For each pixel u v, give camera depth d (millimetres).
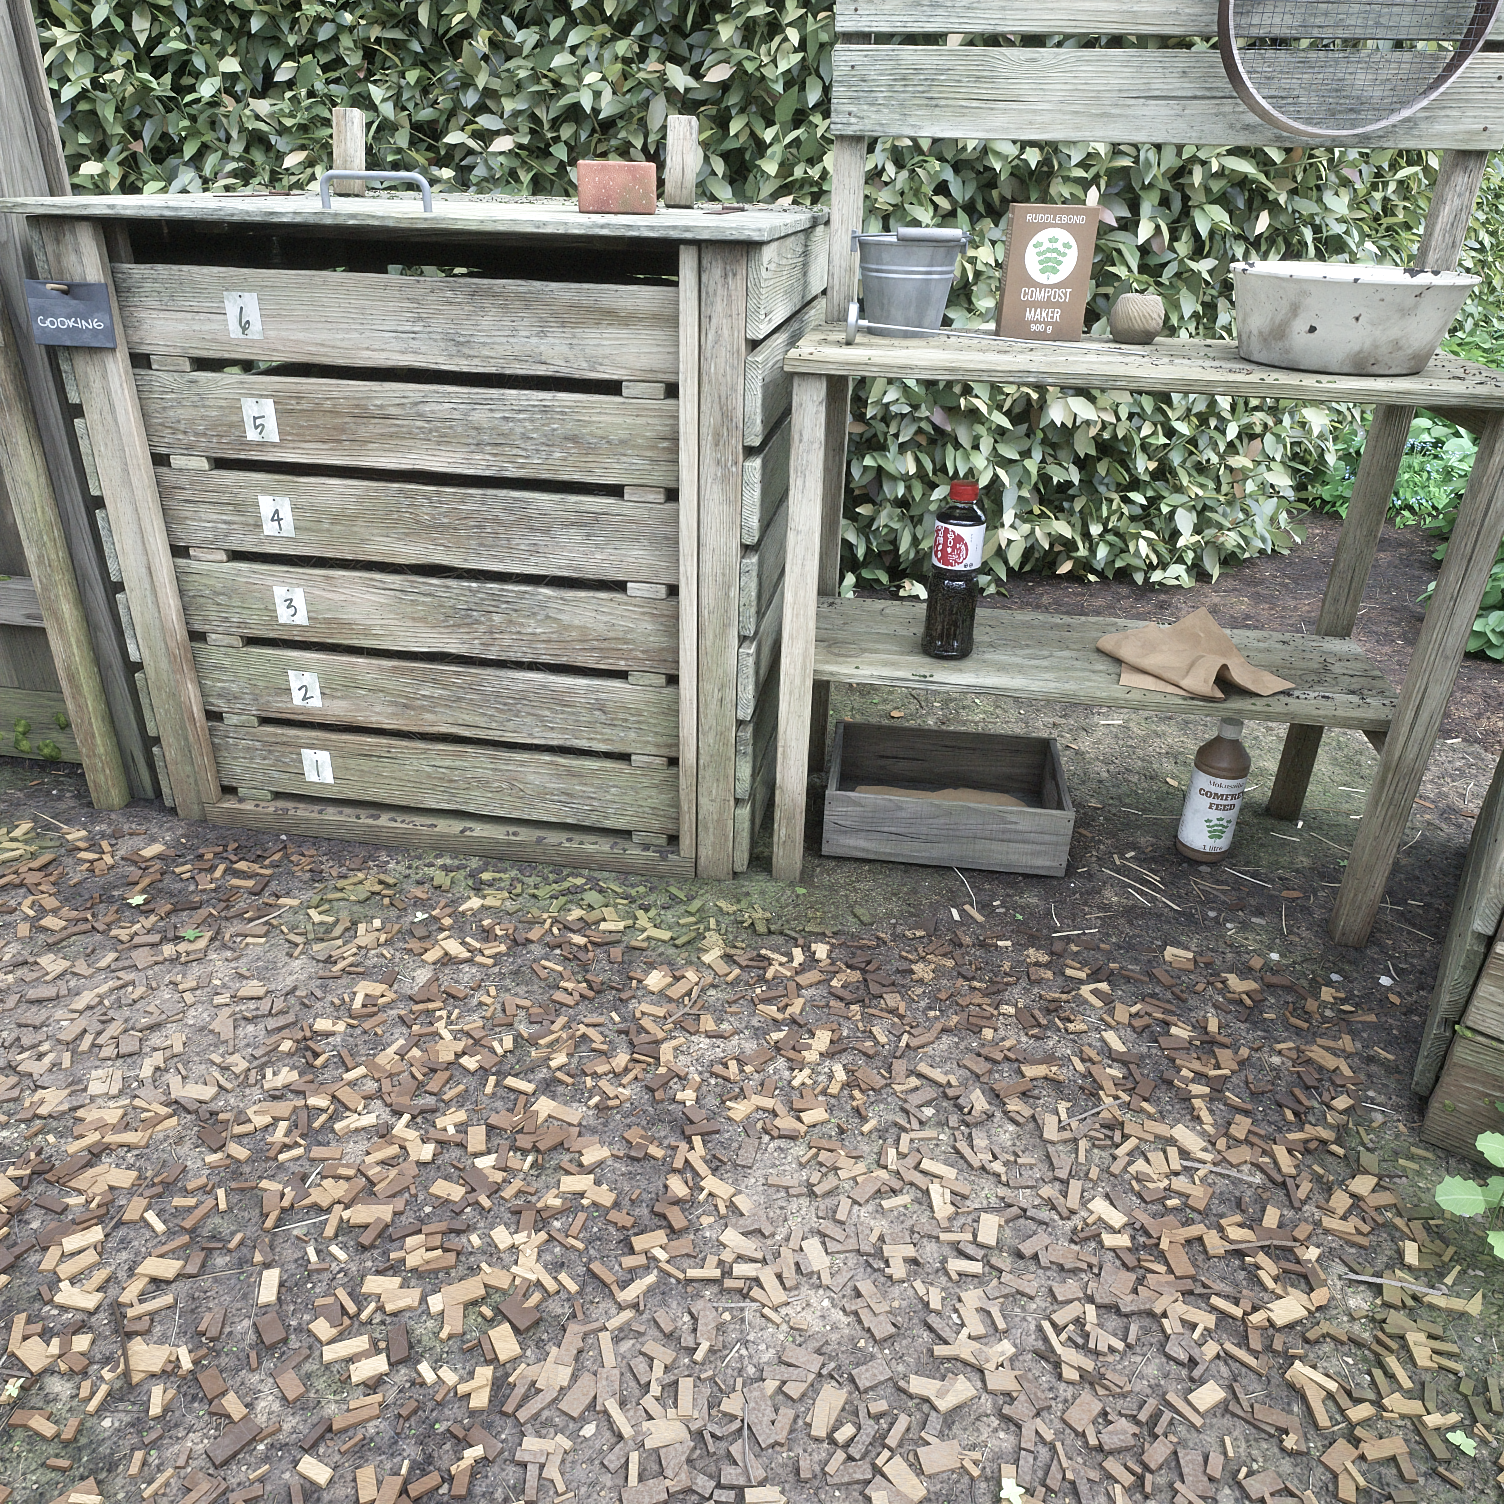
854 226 1758
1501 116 1545
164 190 2905
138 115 3070
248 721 1882
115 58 2779
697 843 1820
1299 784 2043
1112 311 1669
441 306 1526
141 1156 1317
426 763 1860
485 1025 1534
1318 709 1642
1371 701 1672
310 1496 989
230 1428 1039
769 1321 1150
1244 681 1667
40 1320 1130
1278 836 2025
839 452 1916
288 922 1728
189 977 1607
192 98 2792
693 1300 1170
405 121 2868
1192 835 1926
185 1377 1081
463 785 1868
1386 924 1788
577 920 1752
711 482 1553
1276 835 2028
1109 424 3077
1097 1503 1001
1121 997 1621
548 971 1639
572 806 1850
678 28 2757
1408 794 1611
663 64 2754
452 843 1891
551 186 2890
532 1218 1245
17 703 2095
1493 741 2382
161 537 1732
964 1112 1408
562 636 1716
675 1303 1166
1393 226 3328
